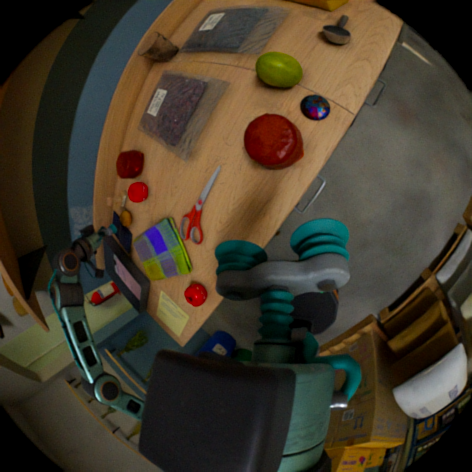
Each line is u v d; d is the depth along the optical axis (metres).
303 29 0.129
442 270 0.545
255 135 0.229
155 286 0.629
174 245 0.470
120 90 0.305
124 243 0.625
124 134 0.448
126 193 0.528
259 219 0.341
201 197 0.378
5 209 0.181
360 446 0.271
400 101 0.465
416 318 0.645
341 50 0.128
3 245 0.162
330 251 0.069
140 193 0.438
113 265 0.803
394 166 0.694
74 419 0.502
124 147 0.471
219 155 0.333
